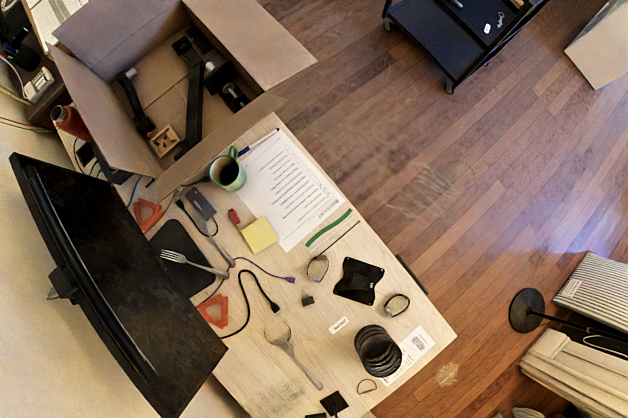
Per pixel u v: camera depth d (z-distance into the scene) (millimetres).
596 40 1432
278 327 785
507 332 1492
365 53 1671
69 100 882
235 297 793
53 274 359
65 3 761
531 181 1594
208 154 601
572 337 1358
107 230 560
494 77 1668
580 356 1150
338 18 1699
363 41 1681
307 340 782
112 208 639
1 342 356
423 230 1557
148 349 429
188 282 784
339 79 1649
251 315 788
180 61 864
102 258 483
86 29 635
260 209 820
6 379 323
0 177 573
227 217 818
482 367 1470
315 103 1631
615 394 835
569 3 1773
